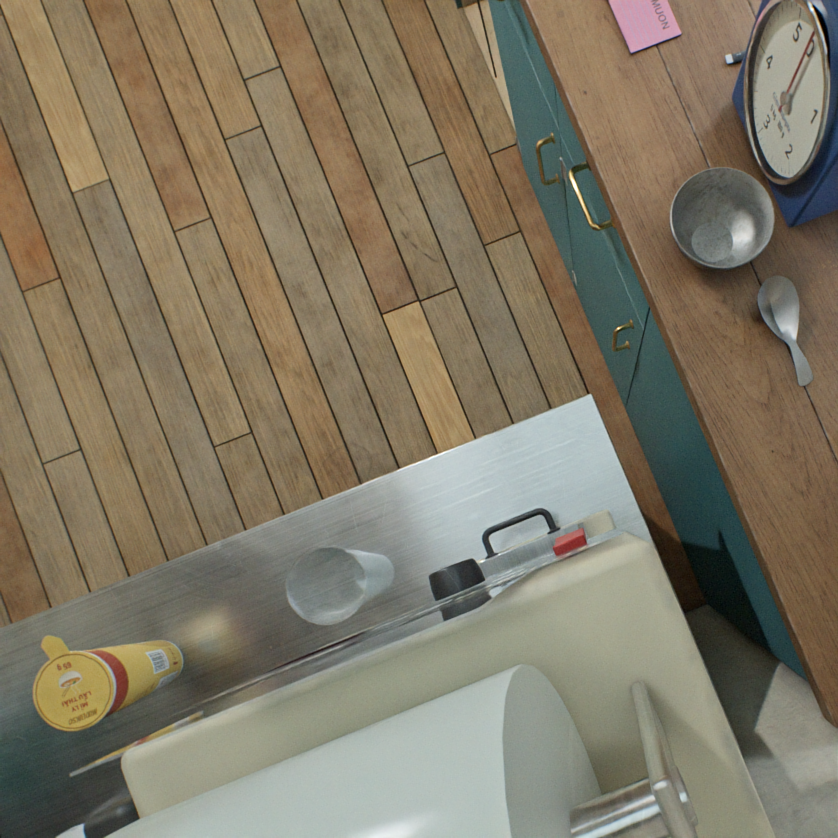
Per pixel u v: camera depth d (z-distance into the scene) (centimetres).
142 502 156.9
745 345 64.1
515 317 159.9
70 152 161.3
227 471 157.4
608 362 145.7
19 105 161.8
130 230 161.1
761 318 64.2
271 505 157.1
